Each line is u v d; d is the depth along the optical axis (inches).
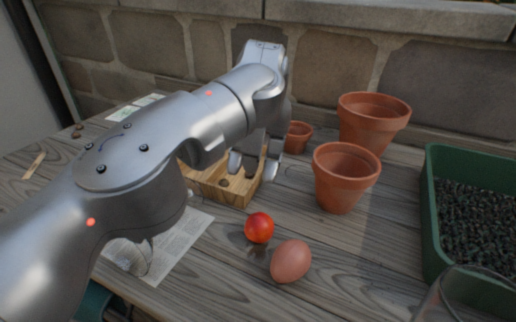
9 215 5.51
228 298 15.80
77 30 45.76
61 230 5.53
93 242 6.31
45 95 53.32
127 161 6.20
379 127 23.06
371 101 28.07
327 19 27.32
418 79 27.17
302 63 31.72
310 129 27.84
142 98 39.82
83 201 5.99
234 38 33.74
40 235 5.19
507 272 16.96
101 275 16.82
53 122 56.11
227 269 17.34
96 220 6.25
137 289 16.13
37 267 4.86
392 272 17.41
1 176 24.53
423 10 23.59
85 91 54.59
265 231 18.02
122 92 49.41
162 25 37.59
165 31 37.88
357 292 16.26
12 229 5.10
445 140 28.32
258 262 17.80
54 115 55.91
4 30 44.97
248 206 22.04
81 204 5.98
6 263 4.64
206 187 22.16
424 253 17.68
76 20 44.60
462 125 27.77
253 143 13.08
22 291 4.59
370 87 30.03
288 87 34.46
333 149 22.22
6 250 4.78
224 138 8.28
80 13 43.34
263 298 15.84
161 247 18.59
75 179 6.18
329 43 29.15
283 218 21.04
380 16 25.21
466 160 23.65
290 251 15.88
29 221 5.31
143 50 41.46
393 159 28.13
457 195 22.88
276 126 14.34
